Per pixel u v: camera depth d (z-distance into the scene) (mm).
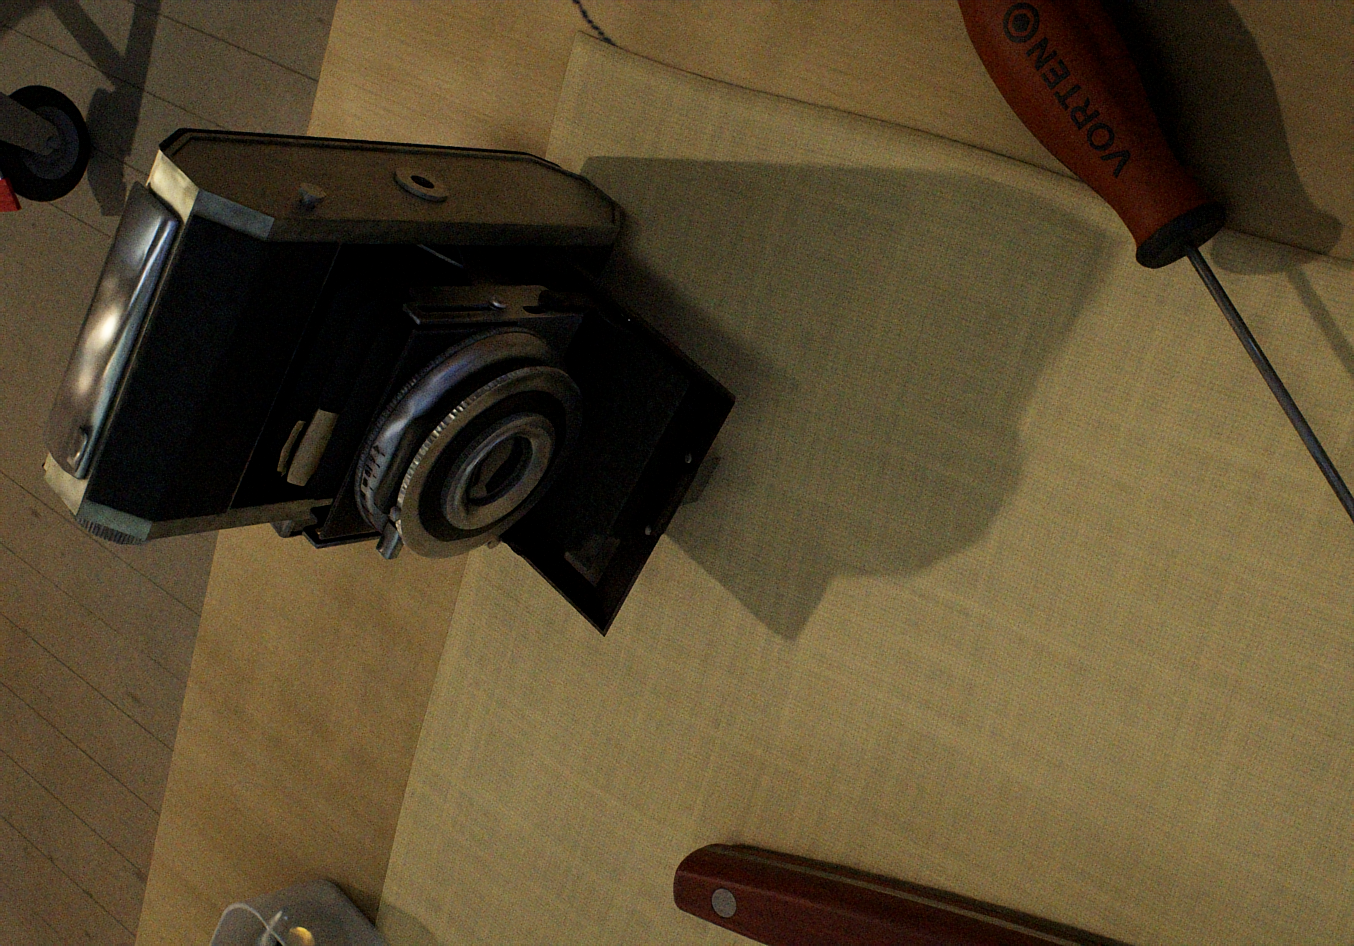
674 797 425
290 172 348
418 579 468
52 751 2119
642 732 429
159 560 1962
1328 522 329
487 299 364
